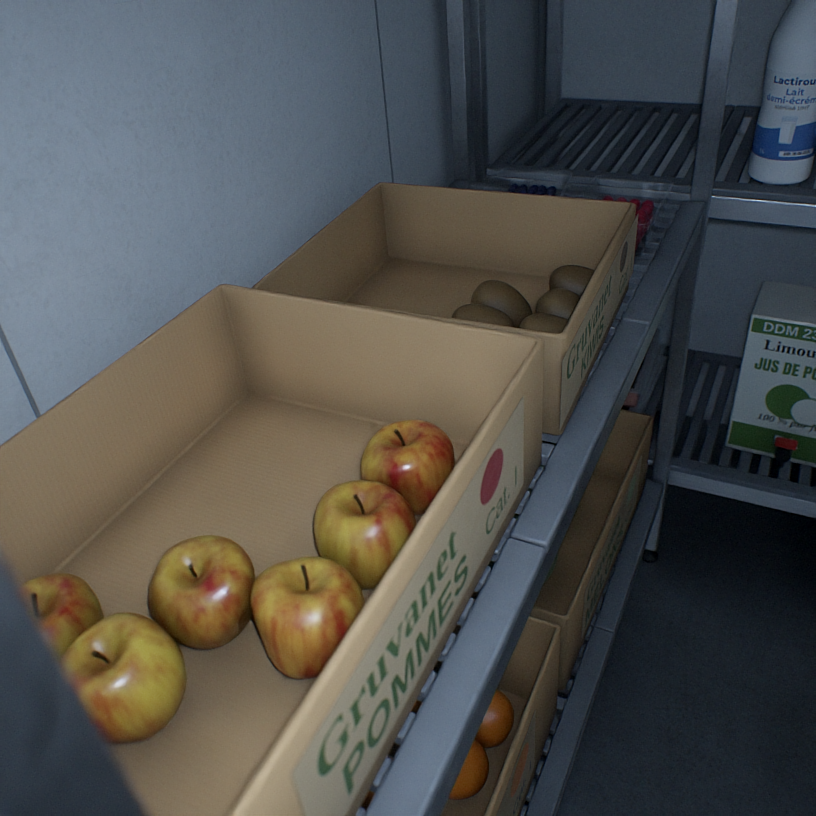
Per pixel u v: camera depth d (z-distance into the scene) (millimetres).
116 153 624
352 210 865
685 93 1418
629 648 1313
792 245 1485
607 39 1425
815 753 1144
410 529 521
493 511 540
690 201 1046
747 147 1191
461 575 504
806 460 1340
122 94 618
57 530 576
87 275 623
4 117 533
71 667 436
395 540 510
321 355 681
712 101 971
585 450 653
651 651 1305
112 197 630
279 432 698
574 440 664
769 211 1063
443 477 574
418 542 423
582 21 1426
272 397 742
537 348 564
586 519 1277
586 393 717
